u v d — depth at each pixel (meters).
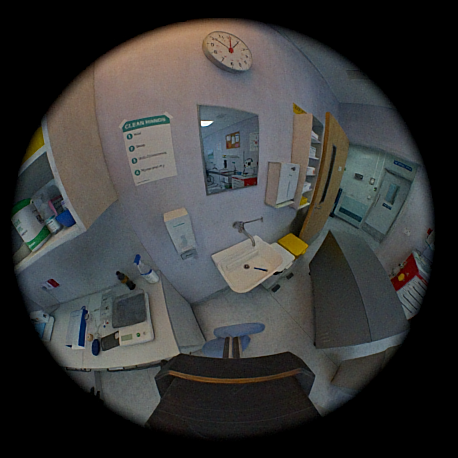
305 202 1.032
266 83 0.347
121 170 0.344
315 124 0.586
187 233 0.564
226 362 0.051
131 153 0.331
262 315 1.105
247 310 1.181
